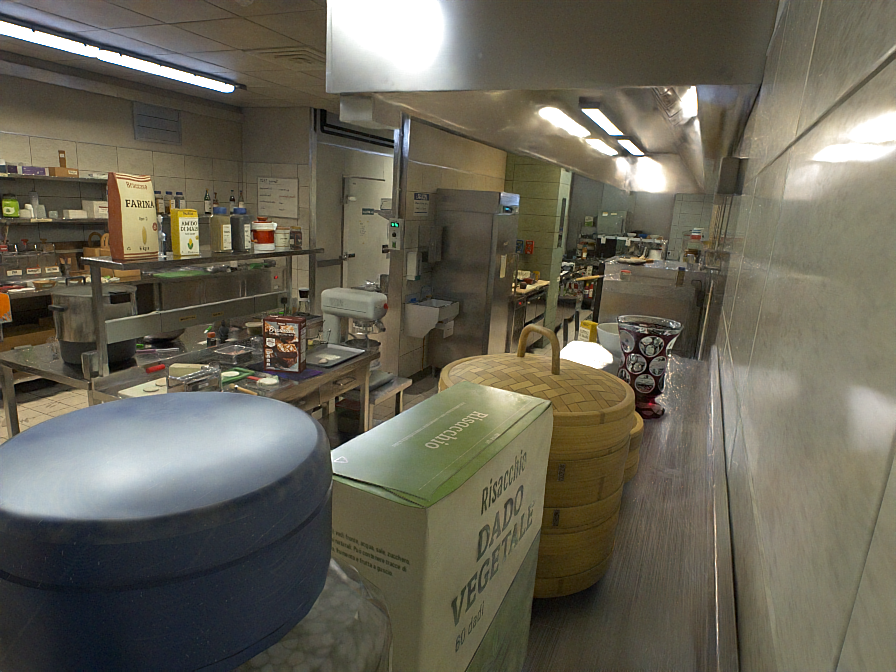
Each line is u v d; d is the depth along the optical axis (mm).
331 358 3266
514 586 294
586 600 418
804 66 498
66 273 5112
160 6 3151
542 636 380
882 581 148
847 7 340
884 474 161
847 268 238
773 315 429
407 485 205
